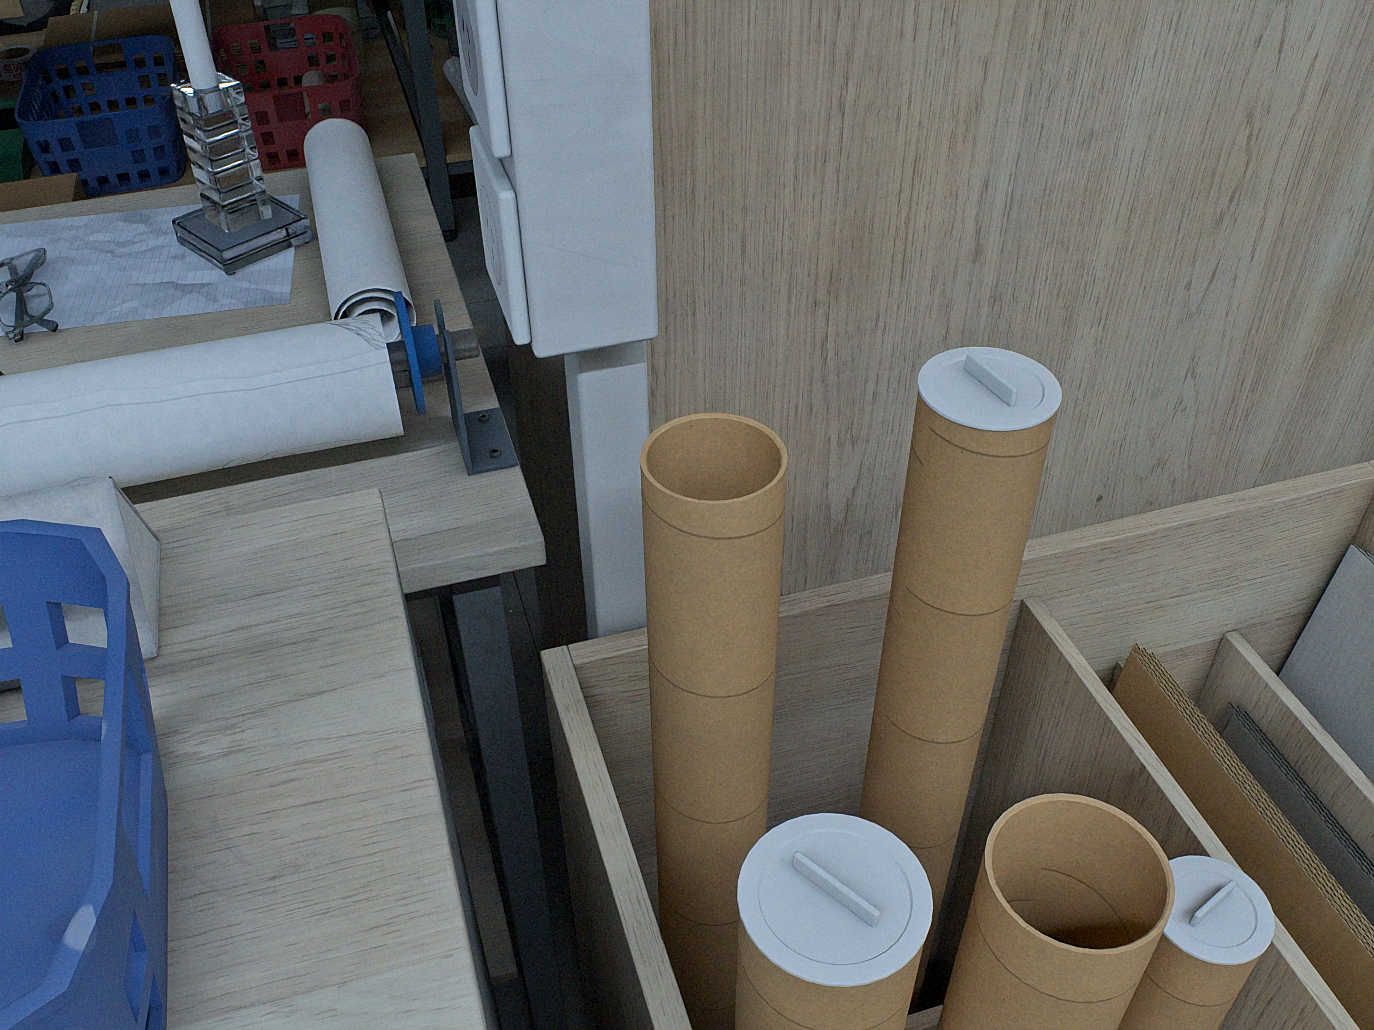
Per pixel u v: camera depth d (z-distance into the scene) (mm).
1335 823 896
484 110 552
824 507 1006
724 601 597
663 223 797
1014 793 953
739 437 611
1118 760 793
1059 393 614
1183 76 844
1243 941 605
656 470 608
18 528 470
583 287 606
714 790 695
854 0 739
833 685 874
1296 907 786
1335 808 897
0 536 471
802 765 925
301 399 779
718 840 727
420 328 815
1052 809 557
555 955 1194
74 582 482
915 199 843
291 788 512
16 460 744
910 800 793
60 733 526
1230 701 995
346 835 494
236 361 775
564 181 568
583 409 686
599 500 731
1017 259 903
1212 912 617
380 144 2661
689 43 726
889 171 823
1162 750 899
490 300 2545
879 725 777
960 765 774
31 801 504
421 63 2474
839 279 867
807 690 869
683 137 763
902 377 942
